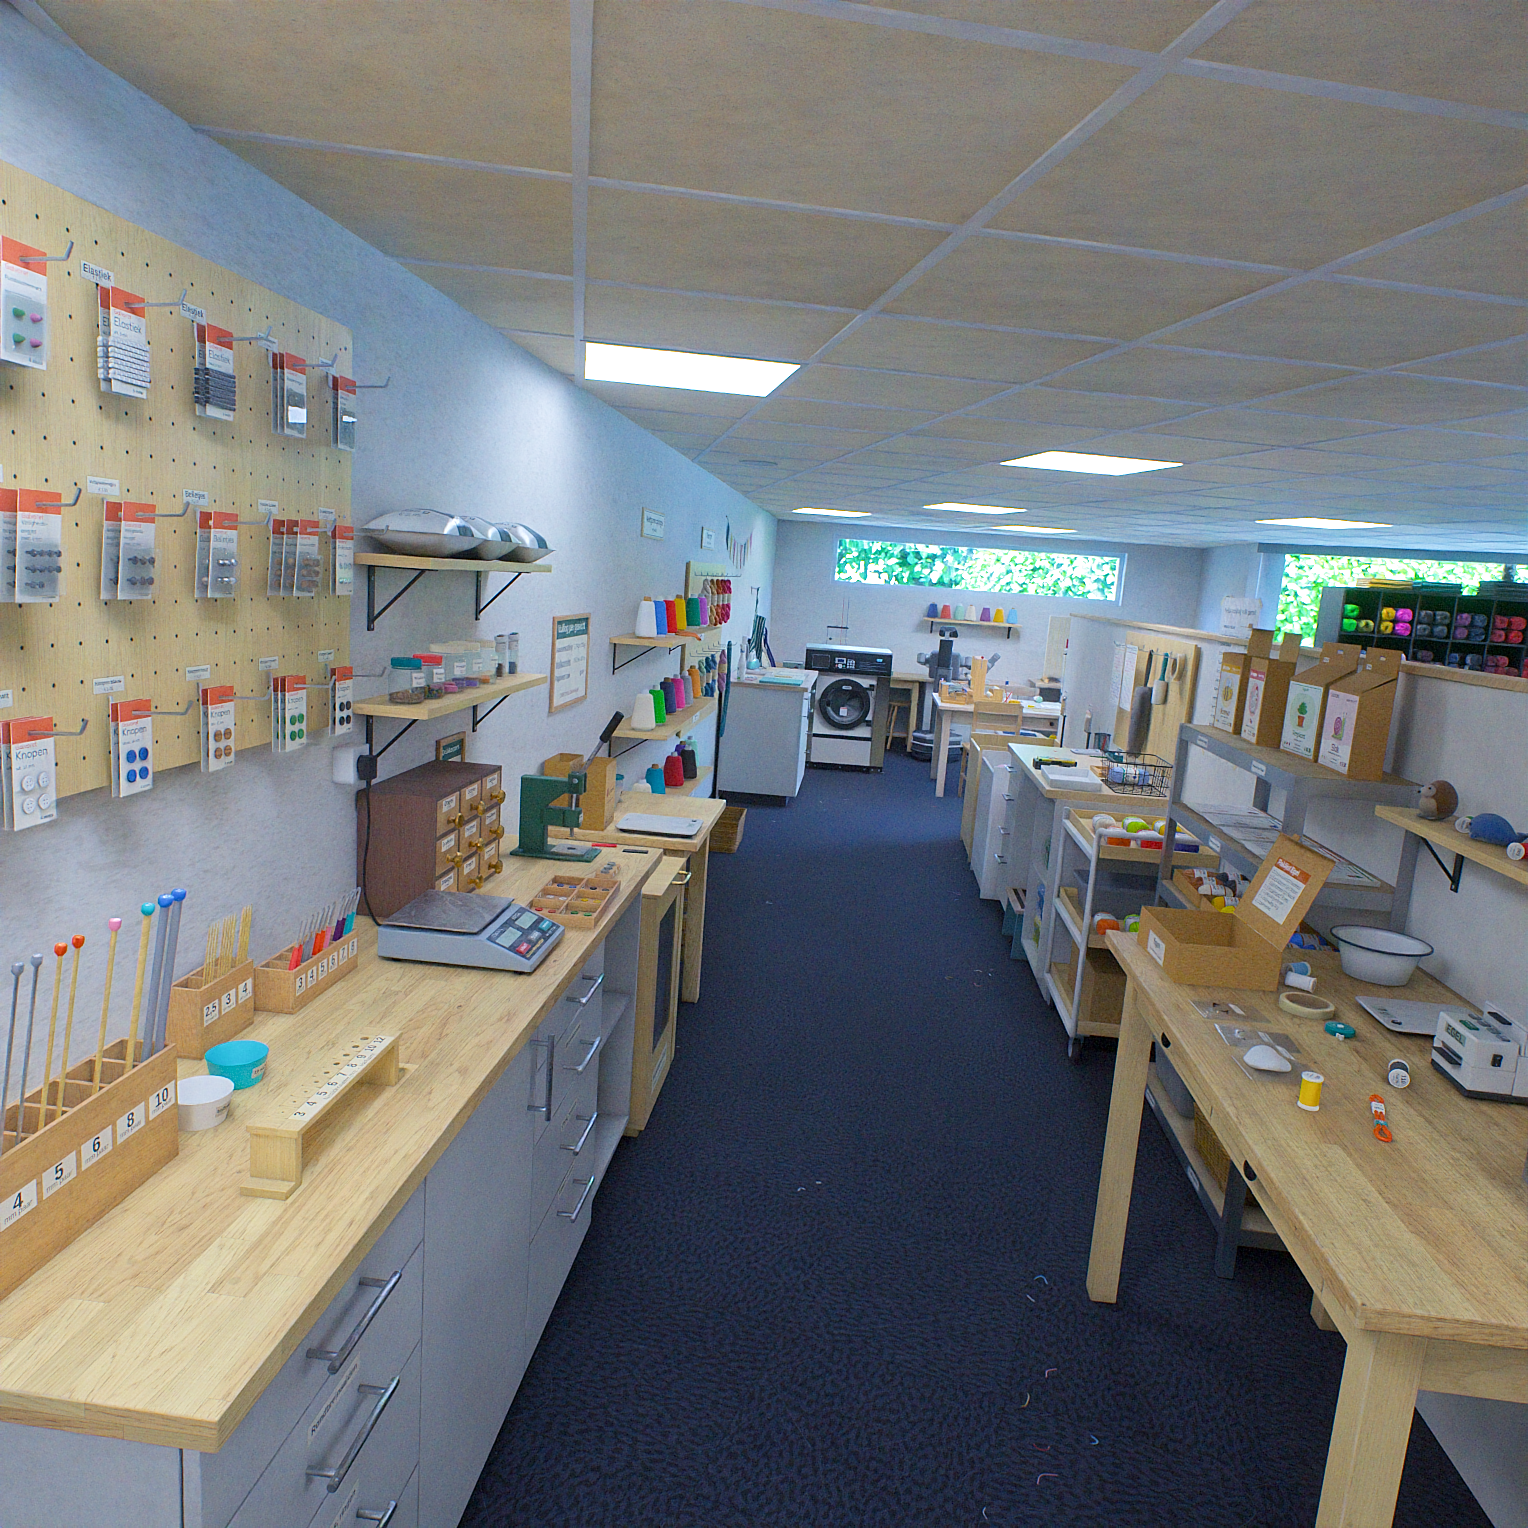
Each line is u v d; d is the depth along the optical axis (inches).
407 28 49.46
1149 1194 125.26
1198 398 124.02
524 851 115.03
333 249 80.01
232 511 68.23
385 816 91.05
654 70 51.86
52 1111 47.28
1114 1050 164.57
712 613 257.30
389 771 97.48
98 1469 40.56
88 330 54.69
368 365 86.93
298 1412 47.66
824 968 190.31
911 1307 102.67
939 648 417.21
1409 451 151.55
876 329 101.65
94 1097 48.42
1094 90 50.64
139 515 56.60
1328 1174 61.38
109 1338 42.29
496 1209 74.47
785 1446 85.20
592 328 110.19
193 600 65.08
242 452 68.74
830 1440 86.12
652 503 200.73
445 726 109.75
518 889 103.08
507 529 108.64
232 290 66.24
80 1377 40.25
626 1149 126.77
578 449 148.90
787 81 52.00
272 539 71.25
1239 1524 81.01
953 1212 118.80
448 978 80.37
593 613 164.76
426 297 96.55
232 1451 42.36
